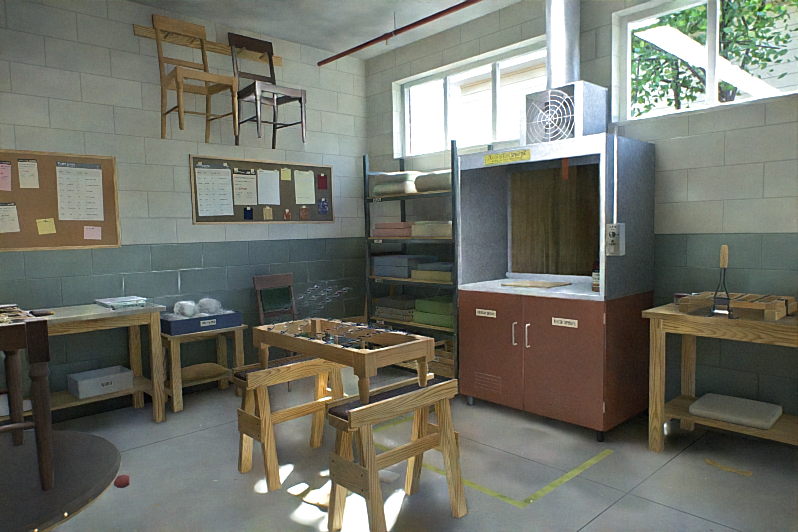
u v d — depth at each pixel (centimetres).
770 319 268.2
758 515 240.0
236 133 408.7
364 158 487.9
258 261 482.8
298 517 247.1
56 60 373.2
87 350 393.1
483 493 265.6
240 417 286.3
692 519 238.0
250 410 287.4
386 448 322.8
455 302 420.7
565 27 362.4
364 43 460.2
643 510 246.4
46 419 134.4
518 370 359.2
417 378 254.9
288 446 329.3
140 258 415.3
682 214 344.5
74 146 382.6
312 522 242.6
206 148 446.9
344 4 417.1
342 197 542.8
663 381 306.3
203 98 443.6
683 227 344.6
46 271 374.1
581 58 386.3
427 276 444.2
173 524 243.6
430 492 267.8
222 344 451.7
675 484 270.3
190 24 426.7
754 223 316.3
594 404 321.5
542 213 404.3
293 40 492.9
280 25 456.4
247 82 469.1
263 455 273.2
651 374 307.4
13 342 129.3
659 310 306.3
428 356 242.6
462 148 467.6
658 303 359.0
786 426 284.3
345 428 212.4
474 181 399.1
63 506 127.2
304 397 426.1
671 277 351.9
